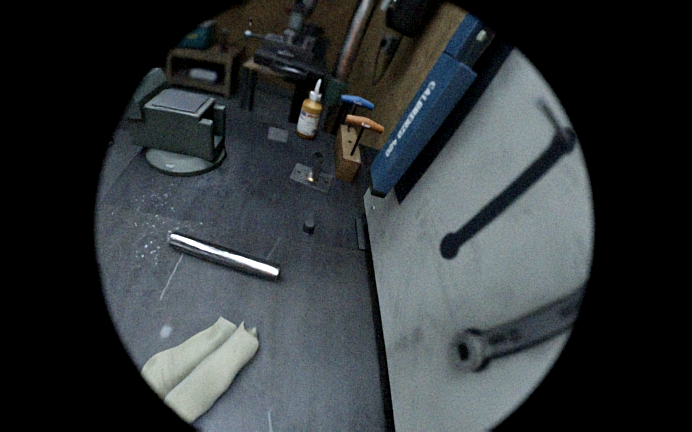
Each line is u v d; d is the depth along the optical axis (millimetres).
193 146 368
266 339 273
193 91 2138
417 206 263
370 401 267
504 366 128
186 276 282
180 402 172
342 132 571
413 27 674
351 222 460
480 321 156
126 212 298
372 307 355
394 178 267
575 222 105
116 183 317
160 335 228
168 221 318
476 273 169
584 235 99
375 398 271
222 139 421
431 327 203
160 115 316
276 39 708
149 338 221
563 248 111
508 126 159
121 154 1333
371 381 283
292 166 506
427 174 255
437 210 228
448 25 570
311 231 401
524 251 135
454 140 220
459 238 192
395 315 263
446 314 189
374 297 368
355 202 506
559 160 118
